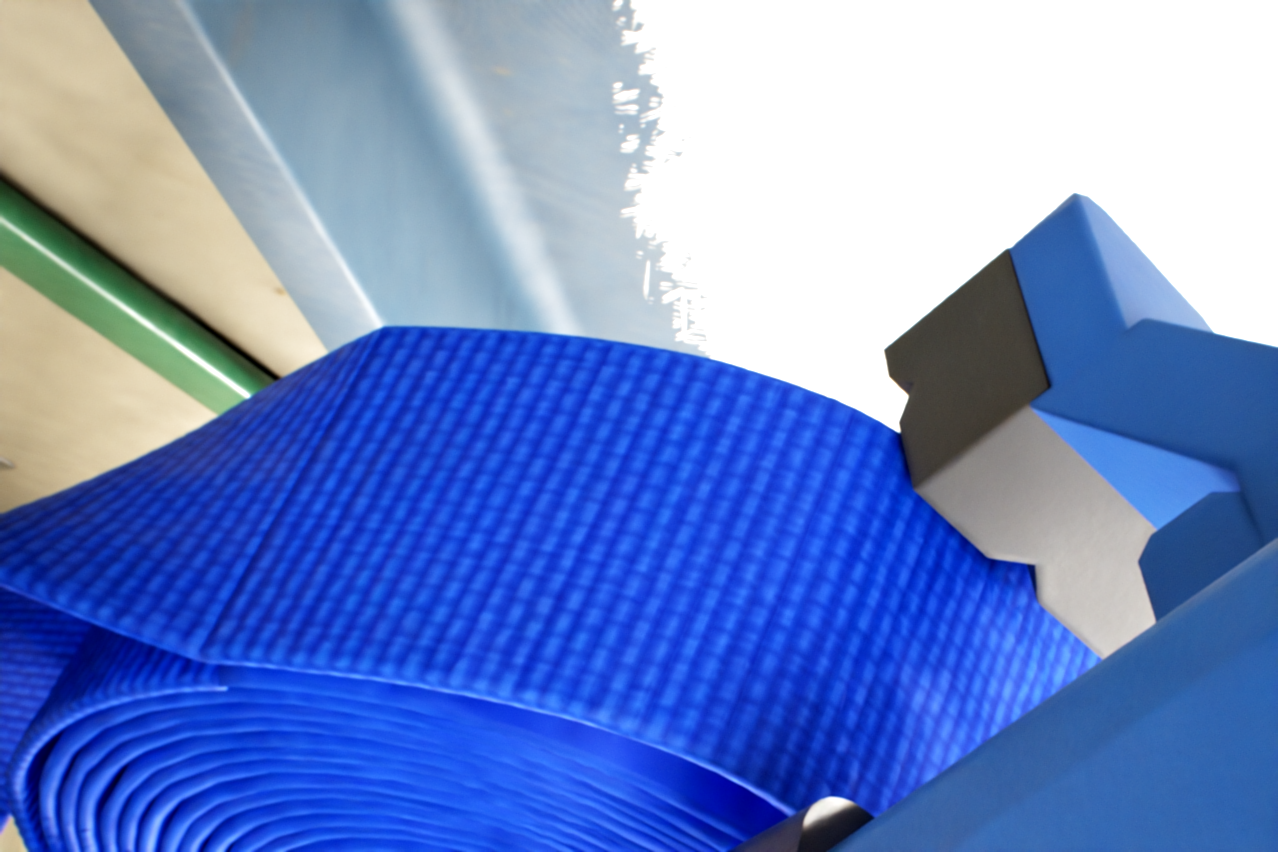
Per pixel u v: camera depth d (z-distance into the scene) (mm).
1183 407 111
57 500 136
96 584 127
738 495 127
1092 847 85
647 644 121
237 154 238
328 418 134
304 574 126
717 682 121
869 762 124
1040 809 88
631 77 269
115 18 216
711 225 297
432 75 272
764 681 121
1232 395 109
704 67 260
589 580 123
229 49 222
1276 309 294
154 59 222
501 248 310
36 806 150
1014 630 136
